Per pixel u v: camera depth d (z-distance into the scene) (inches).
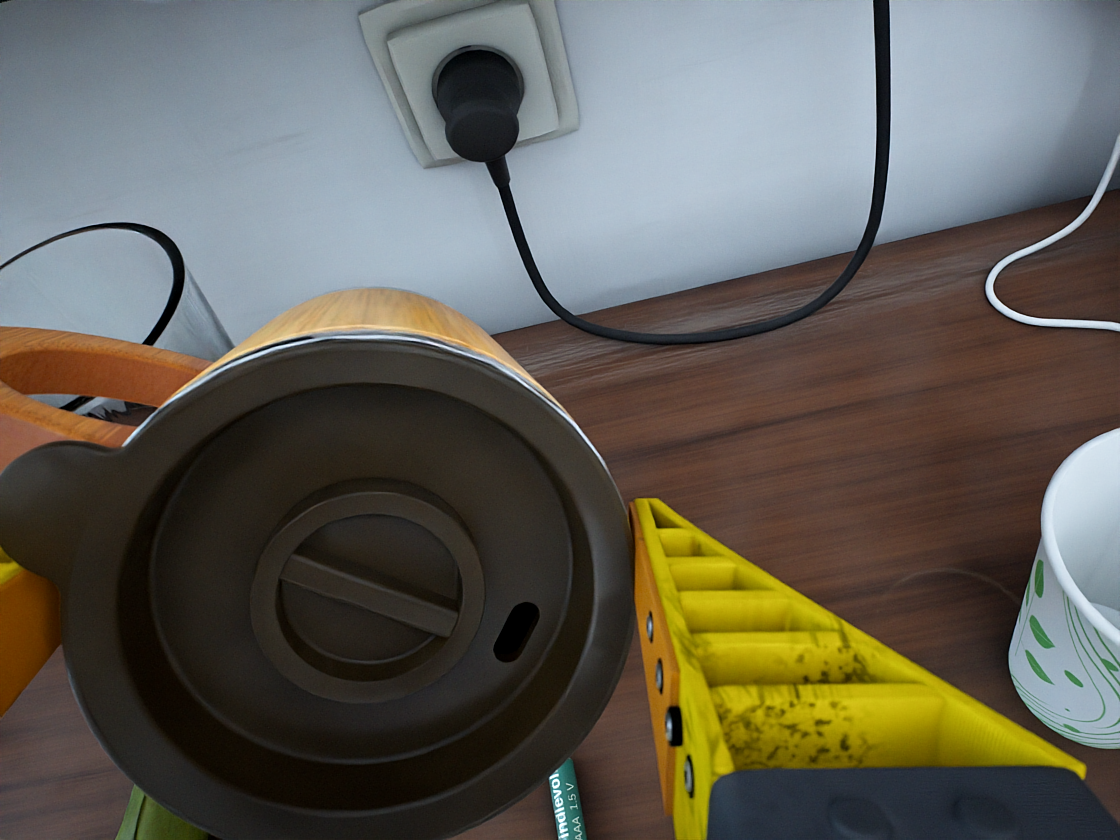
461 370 4.60
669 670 3.56
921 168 17.51
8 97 13.88
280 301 18.28
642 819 12.09
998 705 12.02
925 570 13.38
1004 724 3.06
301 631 5.22
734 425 15.73
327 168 15.73
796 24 14.57
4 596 4.31
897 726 3.30
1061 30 15.31
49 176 15.15
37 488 4.26
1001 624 12.66
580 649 5.32
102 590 4.51
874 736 3.31
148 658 4.93
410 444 5.17
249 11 13.25
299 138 15.15
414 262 17.85
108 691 4.62
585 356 17.49
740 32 14.56
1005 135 17.09
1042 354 15.27
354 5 13.37
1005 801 2.68
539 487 5.42
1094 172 18.20
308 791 5.24
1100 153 17.79
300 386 4.50
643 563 4.62
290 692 5.37
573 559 5.57
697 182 17.07
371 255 17.55
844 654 3.69
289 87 14.34
